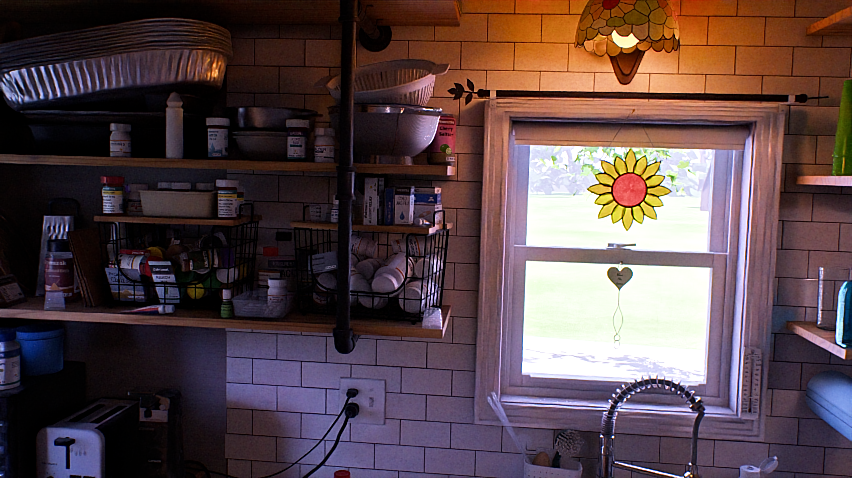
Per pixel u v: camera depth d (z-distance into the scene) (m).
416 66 1.710
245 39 1.824
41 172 1.905
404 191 1.565
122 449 1.730
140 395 1.704
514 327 1.879
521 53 1.761
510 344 1.873
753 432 1.758
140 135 1.635
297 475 1.894
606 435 1.718
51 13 1.743
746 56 1.711
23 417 1.645
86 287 1.663
